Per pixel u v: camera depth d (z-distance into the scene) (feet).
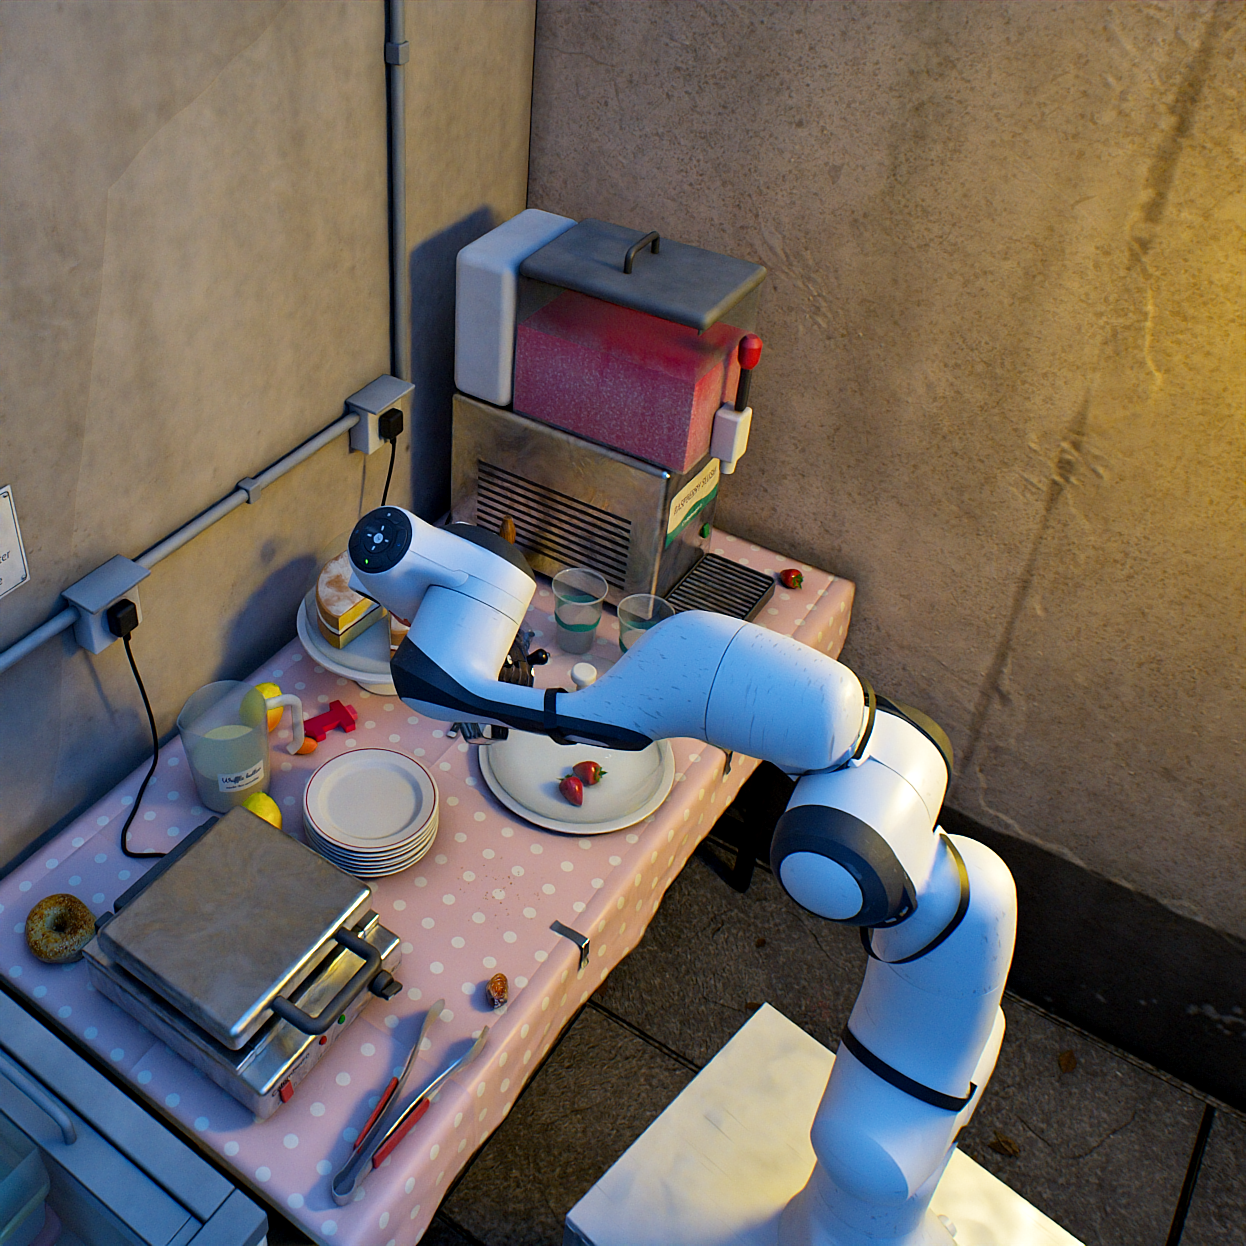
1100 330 5.868
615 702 3.810
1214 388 5.688
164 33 4.926
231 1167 4.705
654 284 6.096
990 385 6.298
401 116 6.145
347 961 5.091
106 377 5.305
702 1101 5.248
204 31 5.083
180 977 4.797
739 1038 5.464
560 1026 5.470
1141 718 6.616
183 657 6.374
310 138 5.799
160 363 5.529
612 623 6.968
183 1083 4.936
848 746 3.604
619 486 6.567
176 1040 4.922
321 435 6.570
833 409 6.881
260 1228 4.286
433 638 4.100
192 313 5.580
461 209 6.971
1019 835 7.407
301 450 6.466
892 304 6.413
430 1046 5.038
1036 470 6.353
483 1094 4.960
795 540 7.417
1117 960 7.390
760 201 6.591
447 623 4.101
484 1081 4.944
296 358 6.270
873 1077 3.896
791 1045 5.434
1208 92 5.196
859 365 6.673
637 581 6.791
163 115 5.063
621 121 6.865
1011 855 7.506
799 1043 5.441
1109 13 5.279
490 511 7.226
